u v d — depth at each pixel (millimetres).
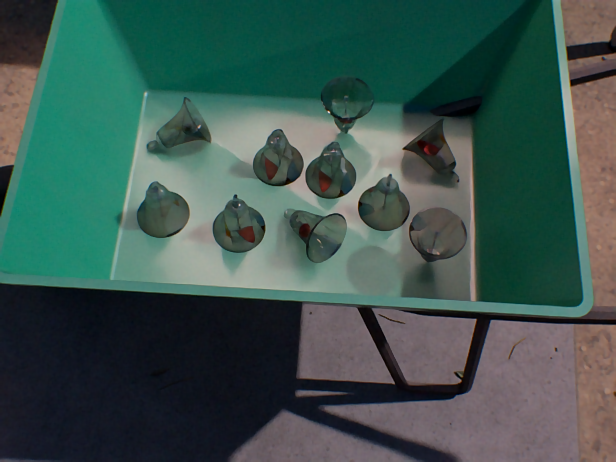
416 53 1453
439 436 1608
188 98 1538
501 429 1615
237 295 1077
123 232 1404
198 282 1363
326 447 1595
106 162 1385
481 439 1606
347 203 1437
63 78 1281
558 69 1260
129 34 1457
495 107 1444
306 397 1641
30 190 1175
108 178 1387
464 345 1696
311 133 1504
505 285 1285
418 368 1672
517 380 1662
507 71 1426
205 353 1682
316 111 1527
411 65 1472
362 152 1486
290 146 1427
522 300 1227
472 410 1632
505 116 1400
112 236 1384
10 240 1122
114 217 1395
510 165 1348
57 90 1263
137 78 1515
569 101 1230
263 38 1448
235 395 1641
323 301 1074
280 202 1436
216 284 1362
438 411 1631
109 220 1379
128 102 1477
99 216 1349
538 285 1193
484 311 1070
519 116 1351
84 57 1346
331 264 1381
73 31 1321
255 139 1497
